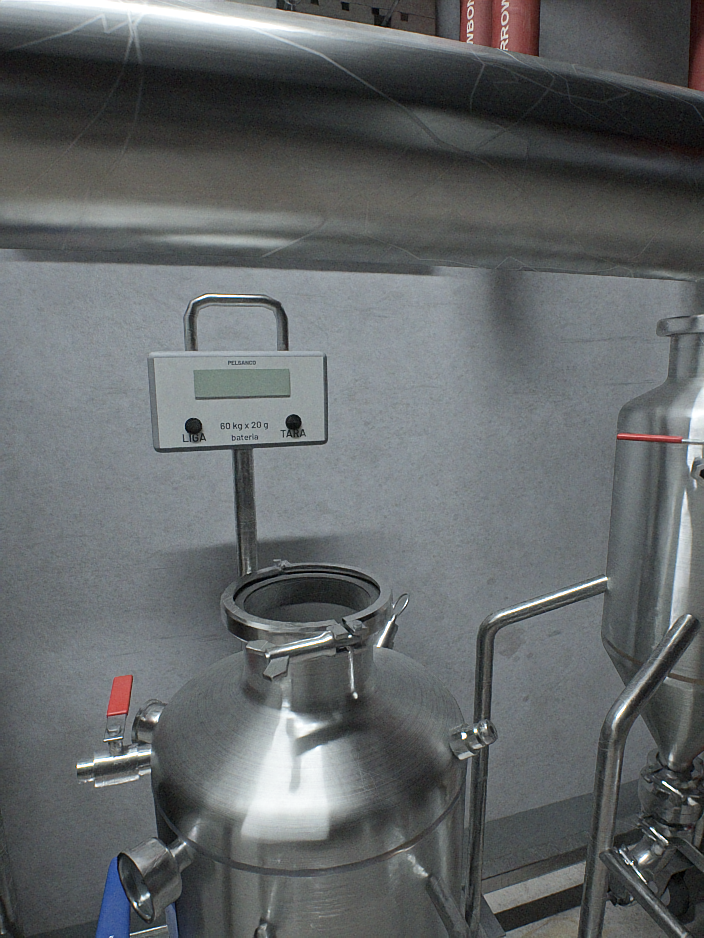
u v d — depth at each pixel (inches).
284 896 13.07
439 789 14.43
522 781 38.18
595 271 2.99
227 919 13.64
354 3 25.47
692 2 29.77
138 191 2.03
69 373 25.75
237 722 15.37
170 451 22.87
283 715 15.25
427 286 30.15
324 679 15.29
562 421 34.14
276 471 29.42
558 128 2.31
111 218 2.09
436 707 16.84
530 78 2.30
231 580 29.69
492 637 27.07
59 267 24.89
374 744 14.76
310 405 24.13
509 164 2.31
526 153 2.31
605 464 35.66
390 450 31.12
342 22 2.20
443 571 33.43
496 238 2.55
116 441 26.85
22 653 27.17
